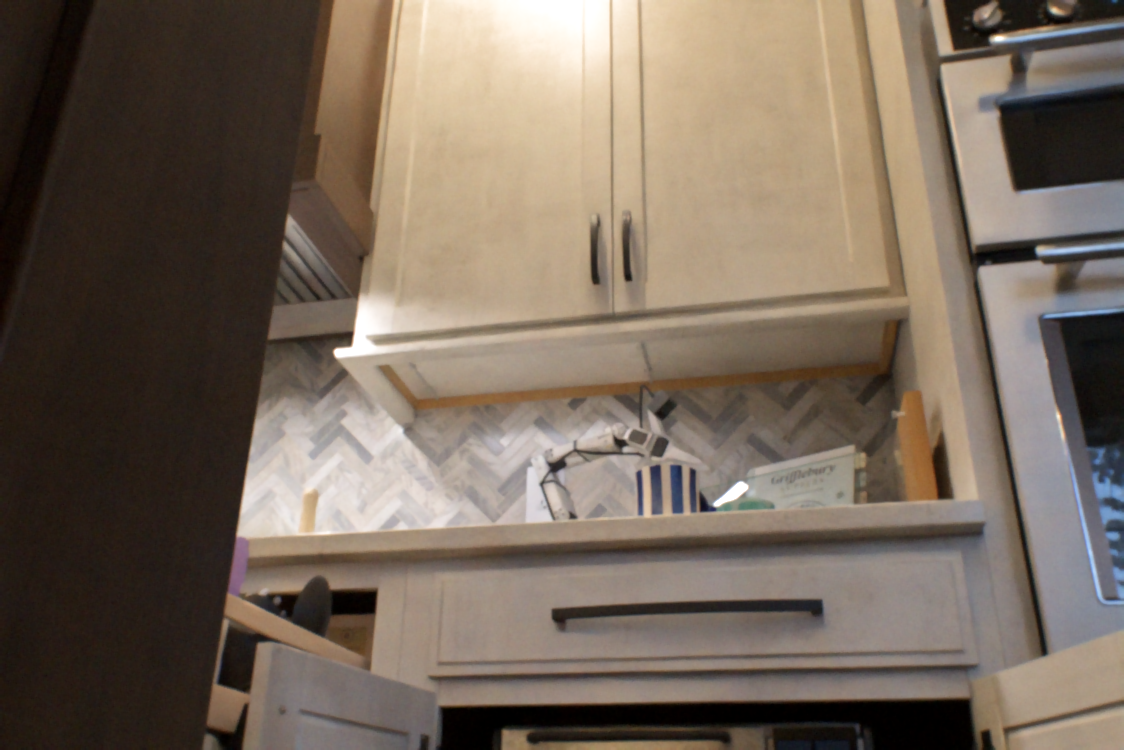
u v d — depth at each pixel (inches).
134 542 7.76
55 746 6.76
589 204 75.45
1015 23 58.33
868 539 49.43
